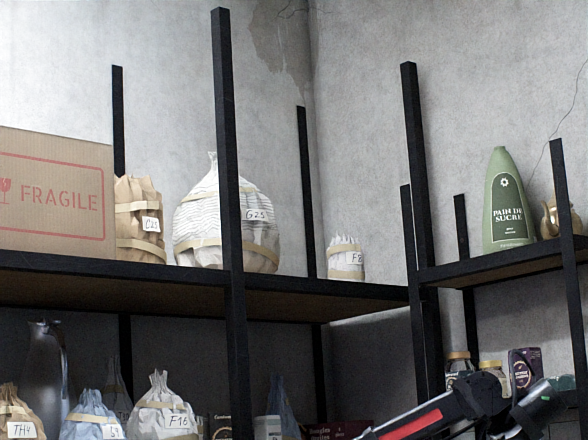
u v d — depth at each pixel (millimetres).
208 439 2213
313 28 3106
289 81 3023
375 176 2876
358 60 2963
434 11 2782
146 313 2518
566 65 2475
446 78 2732
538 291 2473
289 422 2508
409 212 2518
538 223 2491
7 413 1888
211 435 2205
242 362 2191
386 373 2781
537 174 2506
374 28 2931
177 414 2132
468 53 2688
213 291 2295
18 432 1862
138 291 2236
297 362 2837
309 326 2891
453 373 2433
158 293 2275
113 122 2593
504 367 2520
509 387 2504
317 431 2650
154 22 2743
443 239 2690
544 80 2516
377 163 2876
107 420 2015
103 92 2596
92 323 2450
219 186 2277
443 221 2696
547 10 2527
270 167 2911
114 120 2596
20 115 2430
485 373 1699
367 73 2934
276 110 2967
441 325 2668
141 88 2675
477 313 2592
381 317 2813
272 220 2509
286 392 2792
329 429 2621
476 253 2612
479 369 2565
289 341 2833
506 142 2579
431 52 2776
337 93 3010
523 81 2559
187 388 2589
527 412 1674
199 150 2759
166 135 2698
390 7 2895
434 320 2605
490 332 2559
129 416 2312
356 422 2612
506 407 1699
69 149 2080
